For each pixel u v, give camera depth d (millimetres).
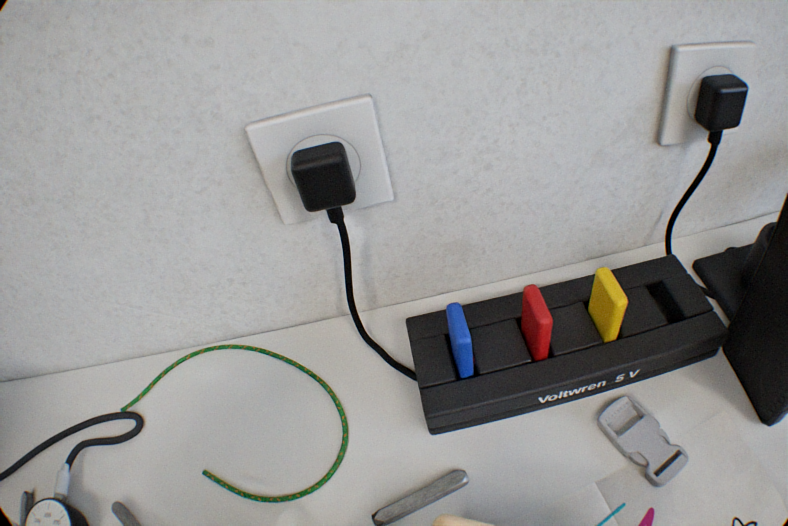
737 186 391
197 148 294
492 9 259
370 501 303
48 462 351
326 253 375
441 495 292
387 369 378
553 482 291
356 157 308
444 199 355
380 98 291
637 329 324
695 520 248
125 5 222
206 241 348
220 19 240
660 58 292
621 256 420
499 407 312
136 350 425
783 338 247
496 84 295
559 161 345
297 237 359
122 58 243
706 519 247
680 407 307
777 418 260
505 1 257
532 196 365
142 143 283
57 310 372
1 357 406
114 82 251
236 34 248
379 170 318
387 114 299
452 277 417
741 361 301
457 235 383
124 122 271
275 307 410
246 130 282
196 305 394
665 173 368
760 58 296
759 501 242
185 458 344
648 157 353
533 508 281
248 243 356
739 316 298
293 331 422
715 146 319
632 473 283
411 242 381
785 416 278
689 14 269
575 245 412
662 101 318
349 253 345
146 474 337
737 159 367
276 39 254
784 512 226
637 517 261
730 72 294
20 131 256
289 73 270
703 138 336
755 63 299
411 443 329
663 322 324
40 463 350
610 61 291
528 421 326
